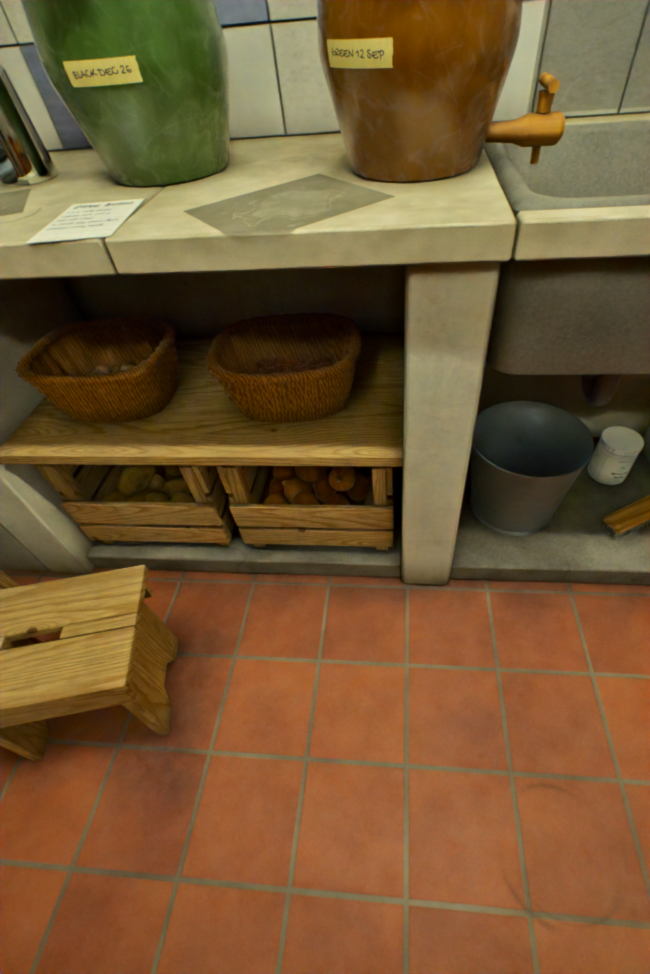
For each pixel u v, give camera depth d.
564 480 0.991
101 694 0.737
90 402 0.927
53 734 0.973
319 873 0.791
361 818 0.840
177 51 0.578
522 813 0.829
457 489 0.877
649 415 1.304
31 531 1.099
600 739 0.901
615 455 1.182
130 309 1.177
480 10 0.485
